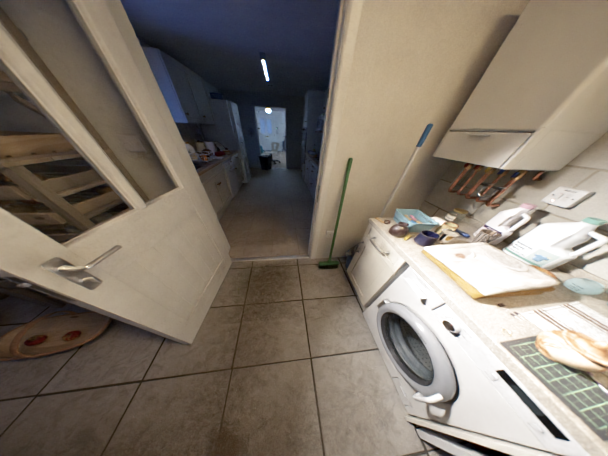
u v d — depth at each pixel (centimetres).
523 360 39.5
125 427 75.1
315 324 119.9
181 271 93.9
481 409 50.3
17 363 92.2
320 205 125.5
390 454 72.9
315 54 189.0
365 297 115.9
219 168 236.4
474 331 47.5
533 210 77.1
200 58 222.6
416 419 75.2
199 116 239.3
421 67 74.6
